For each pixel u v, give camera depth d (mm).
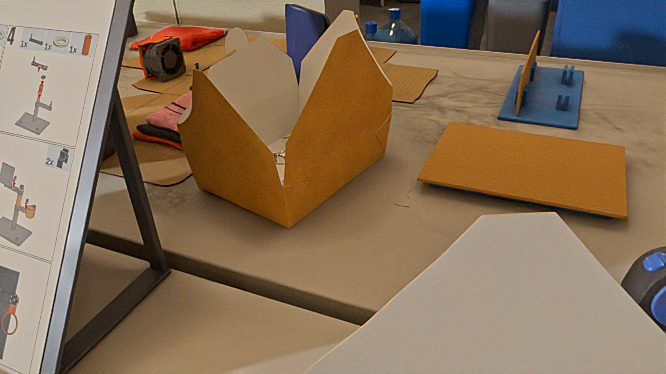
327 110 543
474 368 294
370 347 286
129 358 429
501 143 676
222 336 445
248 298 482
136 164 451
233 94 658
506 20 2269
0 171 419
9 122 420
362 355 289
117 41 386
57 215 393
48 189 398
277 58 707
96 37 393
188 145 599
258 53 679
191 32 1185
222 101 501
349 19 665
